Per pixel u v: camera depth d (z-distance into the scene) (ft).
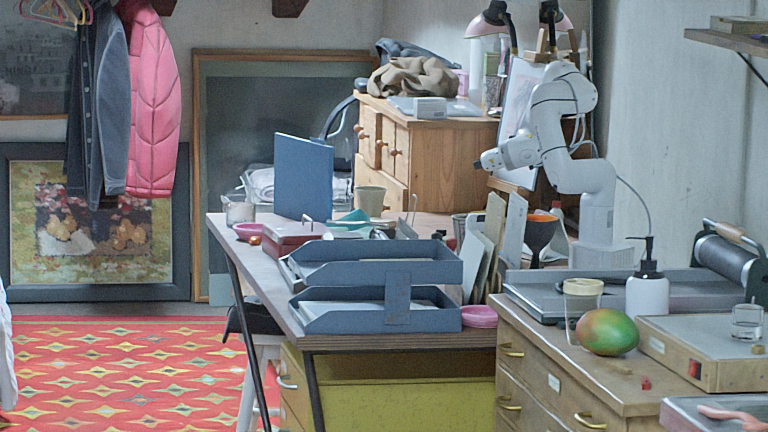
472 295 15.944
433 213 20.393
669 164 17.292
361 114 22.752
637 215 18.097
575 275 14.938
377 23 28.371
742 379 12.311
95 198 26.048
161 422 22.049
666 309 13.642
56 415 22.202
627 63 18.318
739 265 14.340
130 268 27.966
